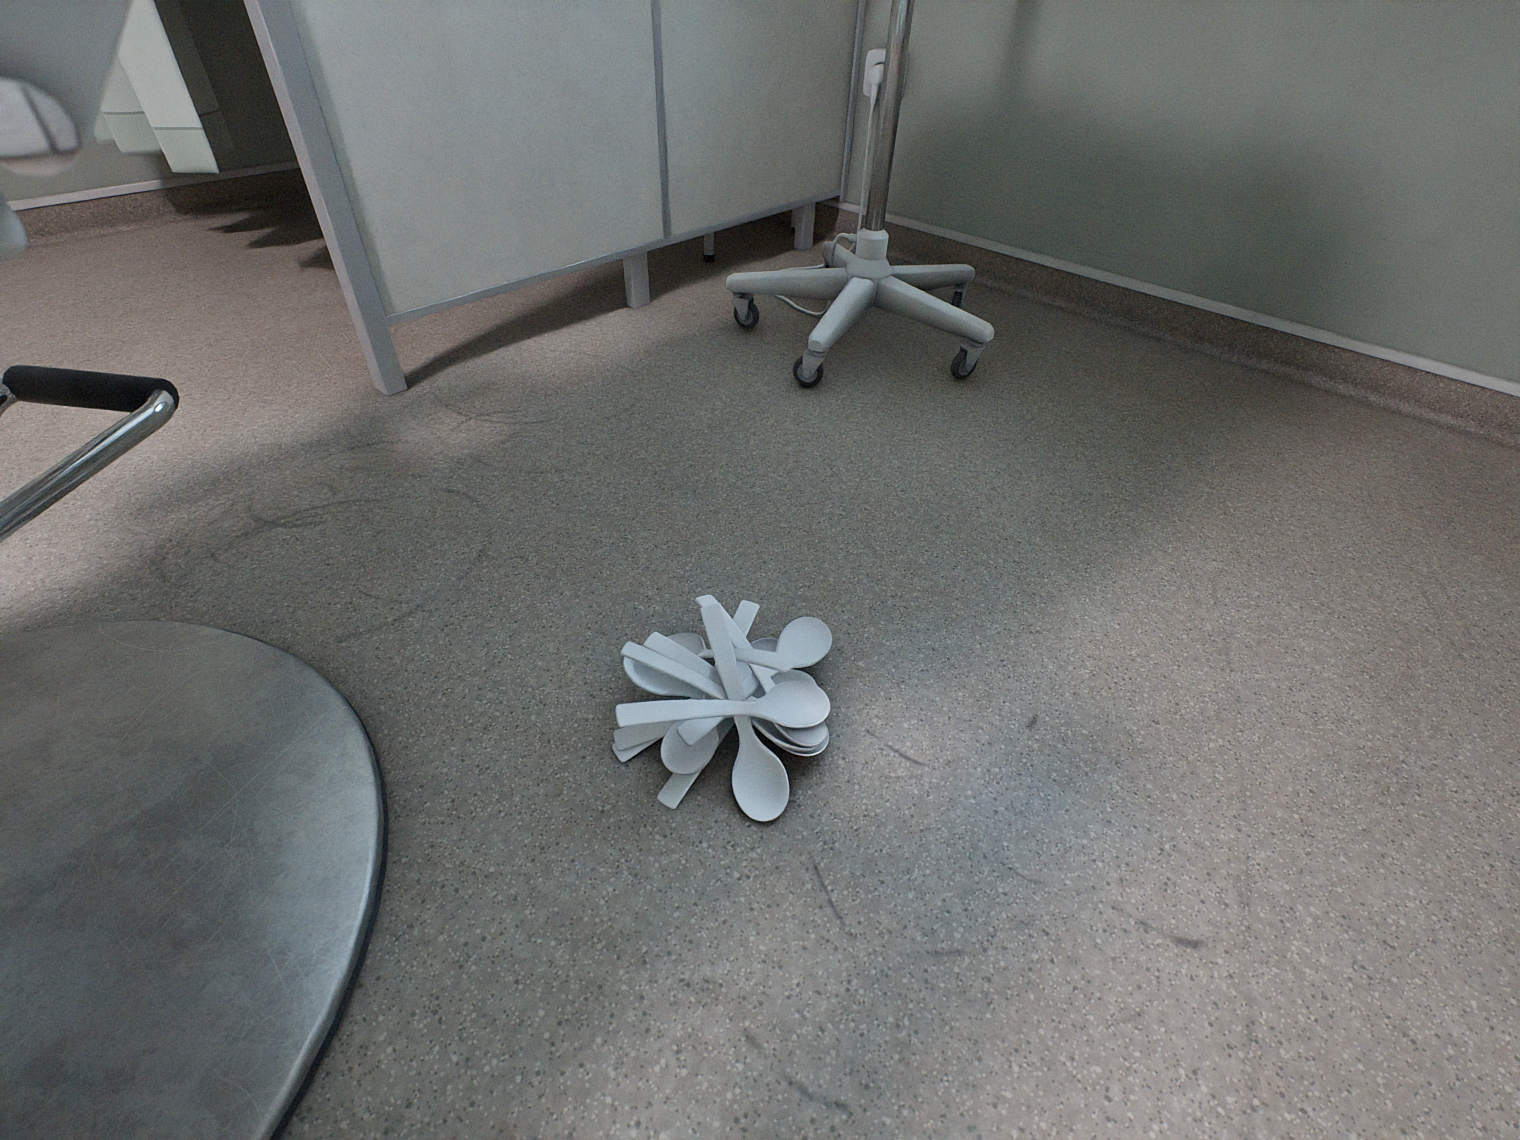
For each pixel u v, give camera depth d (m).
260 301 1.357
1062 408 1.146
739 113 1.358
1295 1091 0.467
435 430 1.035
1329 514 0.952
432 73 0.955
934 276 1.314
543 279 1.213
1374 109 1.046
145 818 0.534
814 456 1.017
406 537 0.855
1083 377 1.231
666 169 1.293
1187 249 1.281
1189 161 1.221
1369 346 1.170
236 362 1.171
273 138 1.760
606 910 0.538
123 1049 0.433
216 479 0.929
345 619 0.752
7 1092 0.410
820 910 0.544
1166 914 0.550
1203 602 0.815
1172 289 1.326
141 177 1.619
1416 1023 0.499
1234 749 0.666
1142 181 1.279
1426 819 0.618
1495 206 1.011
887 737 0.663
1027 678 0.722
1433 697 0.721
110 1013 0.444
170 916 0.487
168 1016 0.448
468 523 0.878
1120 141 1.274
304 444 0.997
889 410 1.123
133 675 0.647
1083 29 1.235
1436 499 0.987
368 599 0.775
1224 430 1.111
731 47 1.279
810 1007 0.494
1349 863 0.586
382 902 0.537
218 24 1.597
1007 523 0.914
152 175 1.631
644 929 0.529
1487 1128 0.456
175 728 0.601
